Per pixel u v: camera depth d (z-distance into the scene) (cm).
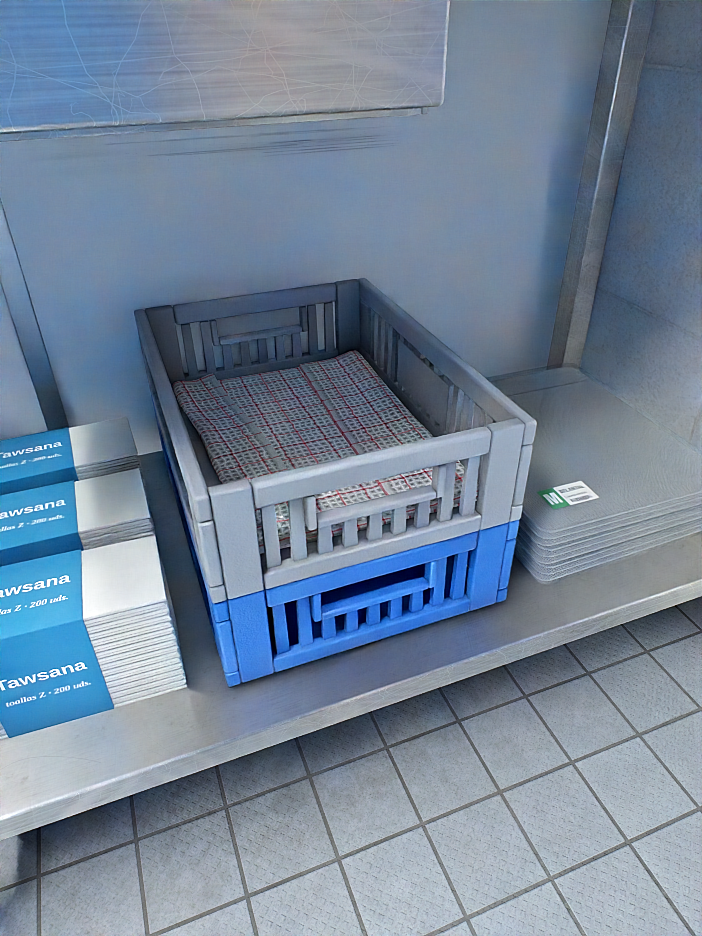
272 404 81.3
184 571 75.7
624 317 111.1
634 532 75.8
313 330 88.1
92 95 27.8
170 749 57.7
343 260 96.1
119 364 92.3
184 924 66.1
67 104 27.7
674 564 76.1
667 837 72.7
